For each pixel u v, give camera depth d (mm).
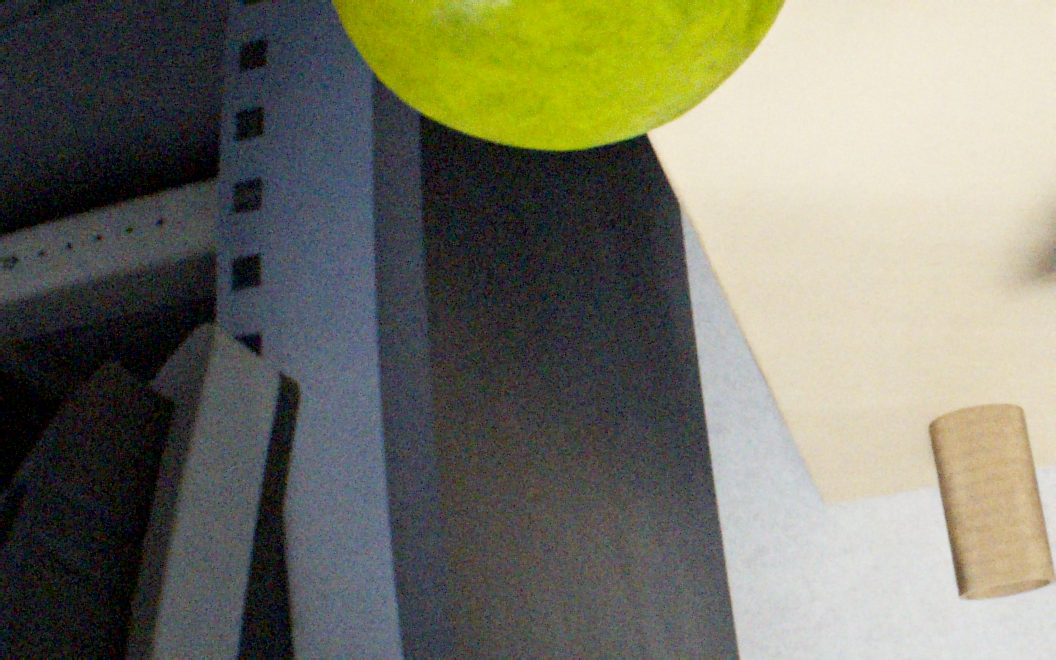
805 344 527
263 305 362
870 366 564
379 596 338
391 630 336
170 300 538
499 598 350
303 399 354
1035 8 337
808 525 772
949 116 381
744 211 412
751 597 760
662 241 735
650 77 181
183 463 71
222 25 436
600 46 174
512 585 364
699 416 763
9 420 771
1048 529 772
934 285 495
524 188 453
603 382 530
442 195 360
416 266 336
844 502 776
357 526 344
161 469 73
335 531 343
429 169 352
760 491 778
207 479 71
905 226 443
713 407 792
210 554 68
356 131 378
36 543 62
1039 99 381
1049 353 589
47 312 520
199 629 65
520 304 426
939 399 622
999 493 630
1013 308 531
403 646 308
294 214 370
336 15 389
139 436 73
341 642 334
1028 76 368
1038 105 384
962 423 641
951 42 345
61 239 507
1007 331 554
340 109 380
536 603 384
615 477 522
